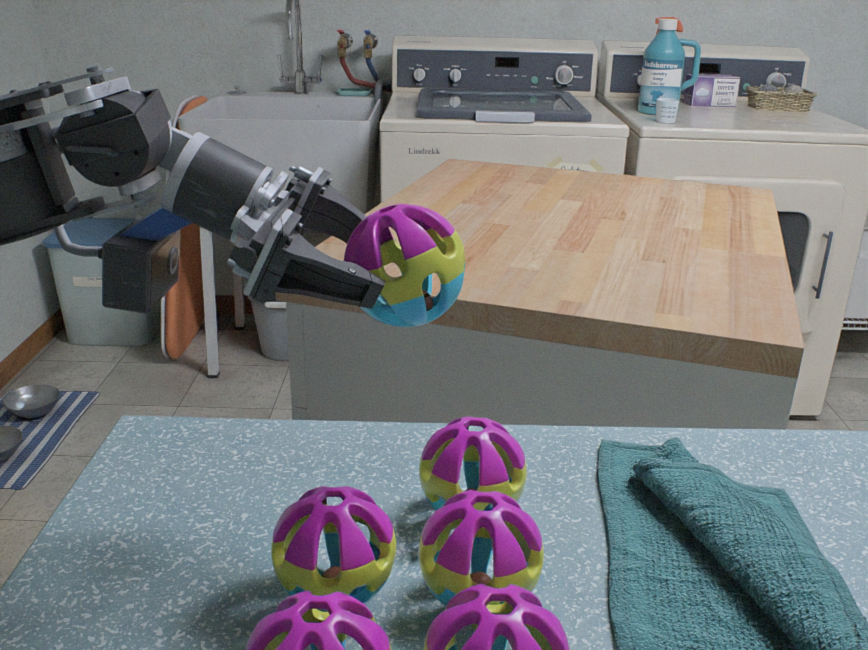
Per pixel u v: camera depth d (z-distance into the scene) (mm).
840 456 743
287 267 503
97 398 2657
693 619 546
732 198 1483
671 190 1527
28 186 520
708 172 2281
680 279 1083
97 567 588
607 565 602
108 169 524
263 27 2895
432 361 1048
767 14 2855
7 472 2253
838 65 2920
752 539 583
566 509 665
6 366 2734
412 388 1073
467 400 1053
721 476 668
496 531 517
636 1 2846
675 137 2244
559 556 611
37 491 2179
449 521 535
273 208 2546
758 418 938
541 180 1575
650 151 2260
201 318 3151
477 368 1031
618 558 601
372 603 562
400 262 596
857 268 2797
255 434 762
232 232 532
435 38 2761
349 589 517
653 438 768
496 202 1420
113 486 680
